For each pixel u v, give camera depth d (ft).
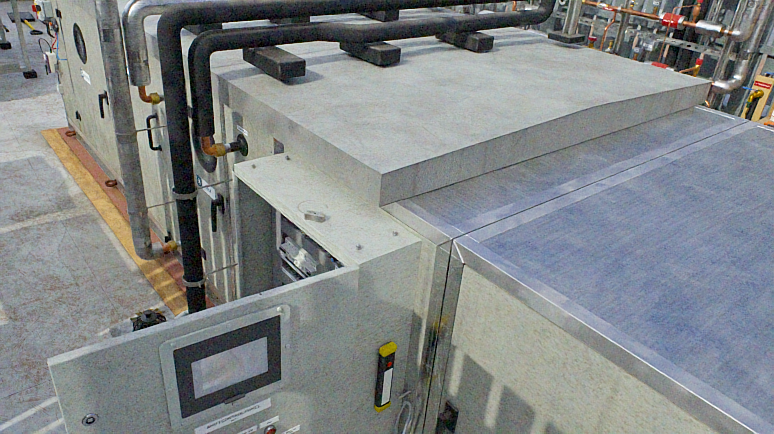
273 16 6.139
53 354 7.999
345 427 4.921
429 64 7.039
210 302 9.081
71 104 13.507
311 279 3.986
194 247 6.718
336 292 4.128
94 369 3.302
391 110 5.629
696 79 7.644
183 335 3.536
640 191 5.214
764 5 10.758
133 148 7.778
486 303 4.134
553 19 14.786
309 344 4.212
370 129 5.194
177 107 5.882
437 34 7.348
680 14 11.956
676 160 5.929
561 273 3.969
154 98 7.722
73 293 9.159
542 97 6.171
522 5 14.808
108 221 11.001
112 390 3.434
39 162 13.020
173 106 5.867
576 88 6.593
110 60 7.153
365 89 6.131
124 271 9.753
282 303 3.872
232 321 3.681
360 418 5.066
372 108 5.653
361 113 5.524
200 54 5.801
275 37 6.232
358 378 4.787
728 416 2.944
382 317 4.637
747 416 2.946
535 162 5.615
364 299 4.393
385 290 4.511
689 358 3.307
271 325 3.880
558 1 13.218
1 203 11.367
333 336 4.320
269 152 6.196
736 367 3.270
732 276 4.094
